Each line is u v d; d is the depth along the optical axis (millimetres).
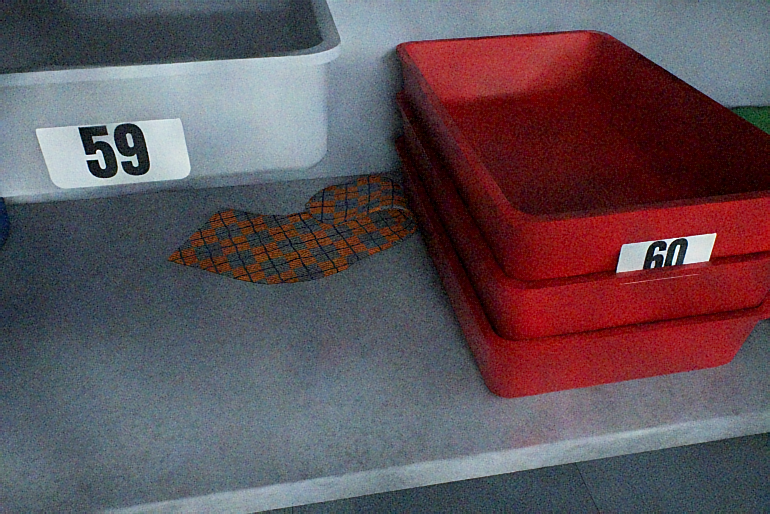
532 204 383
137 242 495
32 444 340
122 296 441
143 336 408
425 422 350
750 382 373
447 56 490
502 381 348
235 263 467
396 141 520
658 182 403
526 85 515
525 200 386
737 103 613
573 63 512
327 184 567
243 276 454
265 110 232
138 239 498
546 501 640
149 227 512
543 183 403
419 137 435
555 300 314
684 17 551
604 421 350
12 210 535
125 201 546
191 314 425
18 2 352
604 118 484
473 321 366
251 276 454
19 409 360
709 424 350
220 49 375
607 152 438
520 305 312
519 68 506
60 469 327
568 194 392
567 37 500
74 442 341
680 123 409
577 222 281
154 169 237
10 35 335
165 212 531
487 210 319
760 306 349
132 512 310
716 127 377
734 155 364
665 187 398
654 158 429
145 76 213
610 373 360
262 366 386
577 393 367
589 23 540
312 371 382
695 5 546
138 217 525
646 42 559
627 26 547
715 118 377
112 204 542
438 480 337
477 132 466
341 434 344
